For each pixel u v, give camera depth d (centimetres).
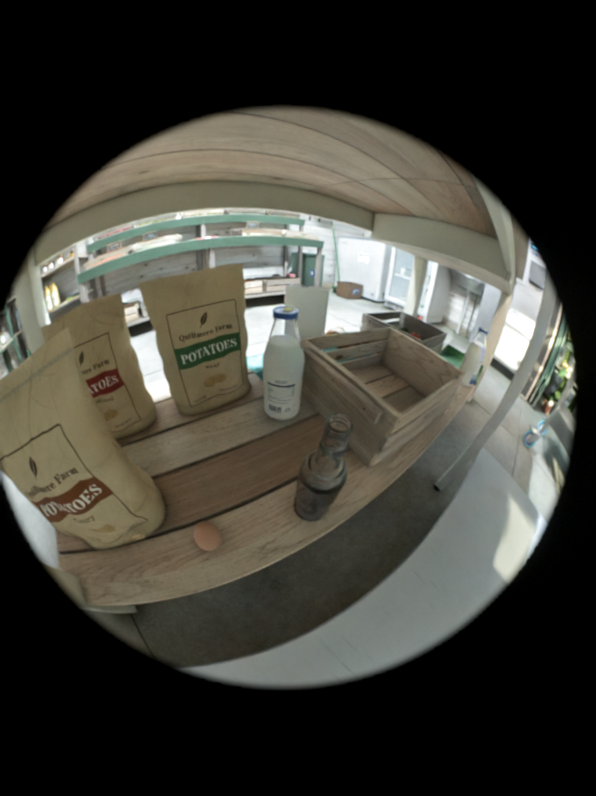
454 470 45.2
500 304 54.2
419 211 37.4
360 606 17.3
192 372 42.6
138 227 104.3
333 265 268.3
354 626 14.8
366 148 13.5
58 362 12.2
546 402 77.1
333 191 41.1
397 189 27.4
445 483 48.6
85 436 14.9
